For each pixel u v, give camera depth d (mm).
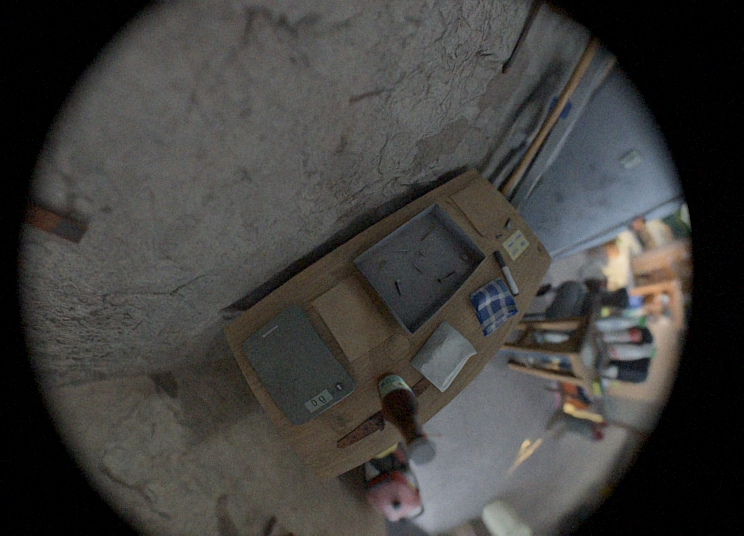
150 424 190
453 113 228
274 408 273
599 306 513
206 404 399
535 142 264
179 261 162
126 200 70
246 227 205
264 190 181
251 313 332
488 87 193
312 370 283
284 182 188
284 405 261
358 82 121
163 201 99
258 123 114
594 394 316
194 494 149
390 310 316
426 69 128
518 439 791
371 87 131
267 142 135
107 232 70
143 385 236
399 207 500
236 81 71
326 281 351
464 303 330
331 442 252
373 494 489
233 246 213
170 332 240
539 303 1161
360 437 253
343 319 322
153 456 143
